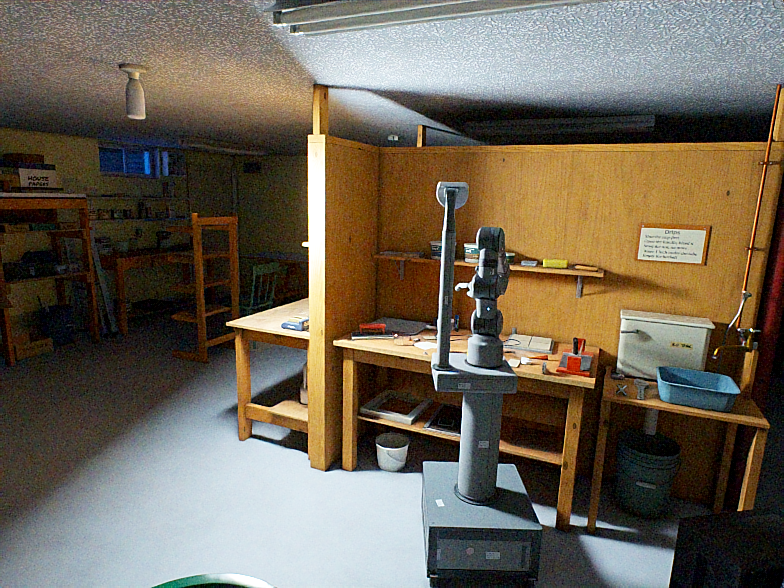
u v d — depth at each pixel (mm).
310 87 2595
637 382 2439
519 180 2811
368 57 2000
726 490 2688
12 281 4422
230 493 2683
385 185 3150
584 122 3258
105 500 2592
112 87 2742
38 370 4393
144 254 5735
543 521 2524
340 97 2838
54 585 2030
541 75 2208
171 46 1927
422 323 3157
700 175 2455
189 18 1607
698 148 2438
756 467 2099
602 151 2614
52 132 5109
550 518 2550
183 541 2306
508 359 2532
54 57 2141
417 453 3158
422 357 2560
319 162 2579
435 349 2664
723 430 2607
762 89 2350
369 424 3432
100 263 5253
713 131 3723
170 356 4863
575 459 2366
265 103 3097
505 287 2326
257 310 6864
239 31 1723
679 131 3773
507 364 2124
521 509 2122
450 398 3220
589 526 2438
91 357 4769
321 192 2604
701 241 2497
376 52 1927
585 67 2055
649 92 2482
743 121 3248
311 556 2234
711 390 2138
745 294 2376
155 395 3931
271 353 5043
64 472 2835
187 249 6246
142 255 5644
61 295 5308
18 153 4590
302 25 1418
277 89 2669
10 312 4981
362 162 2937
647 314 2566
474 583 2104
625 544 2372
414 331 2964
